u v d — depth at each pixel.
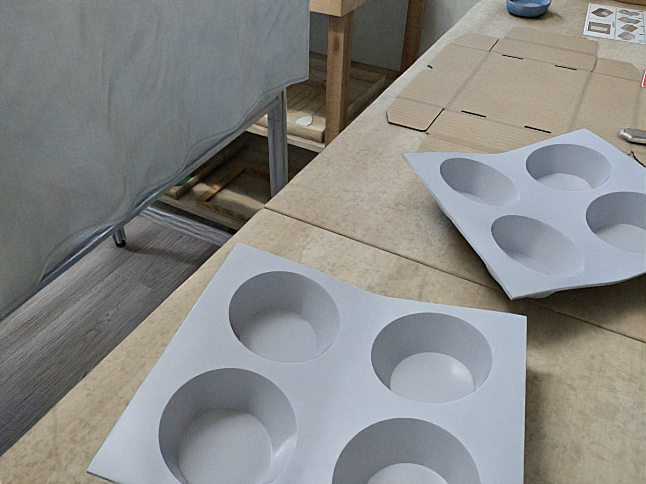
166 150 0.792
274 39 1.004
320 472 0.280
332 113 1.279
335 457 0.285
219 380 0.318
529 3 1.010
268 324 0.380
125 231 1.872
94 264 1.739
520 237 0.451
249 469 0.306
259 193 1.831
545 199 0.473
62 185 0.662
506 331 0.340
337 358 0.336
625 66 0.790
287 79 1.090
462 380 0.349
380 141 0.607
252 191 1.839
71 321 1.552
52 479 0.303
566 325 0.402
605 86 0.733
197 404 0.317
